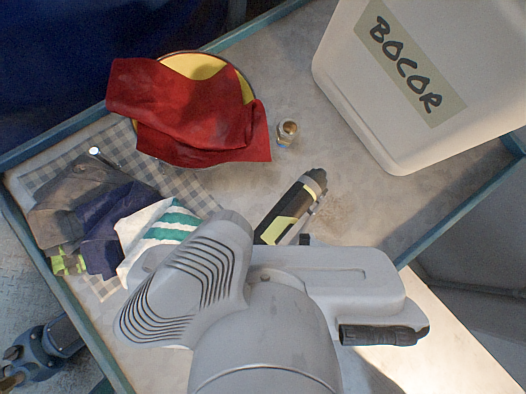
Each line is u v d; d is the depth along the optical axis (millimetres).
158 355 448
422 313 178
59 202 392
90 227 398
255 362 106
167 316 136
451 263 1166
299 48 569
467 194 560
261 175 516
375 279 190
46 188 422
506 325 883
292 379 101
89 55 562
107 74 624
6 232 1178
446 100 349
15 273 1157
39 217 396
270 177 517
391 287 181
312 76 562
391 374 565
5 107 571
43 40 484
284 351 111
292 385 99
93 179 415
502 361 921
